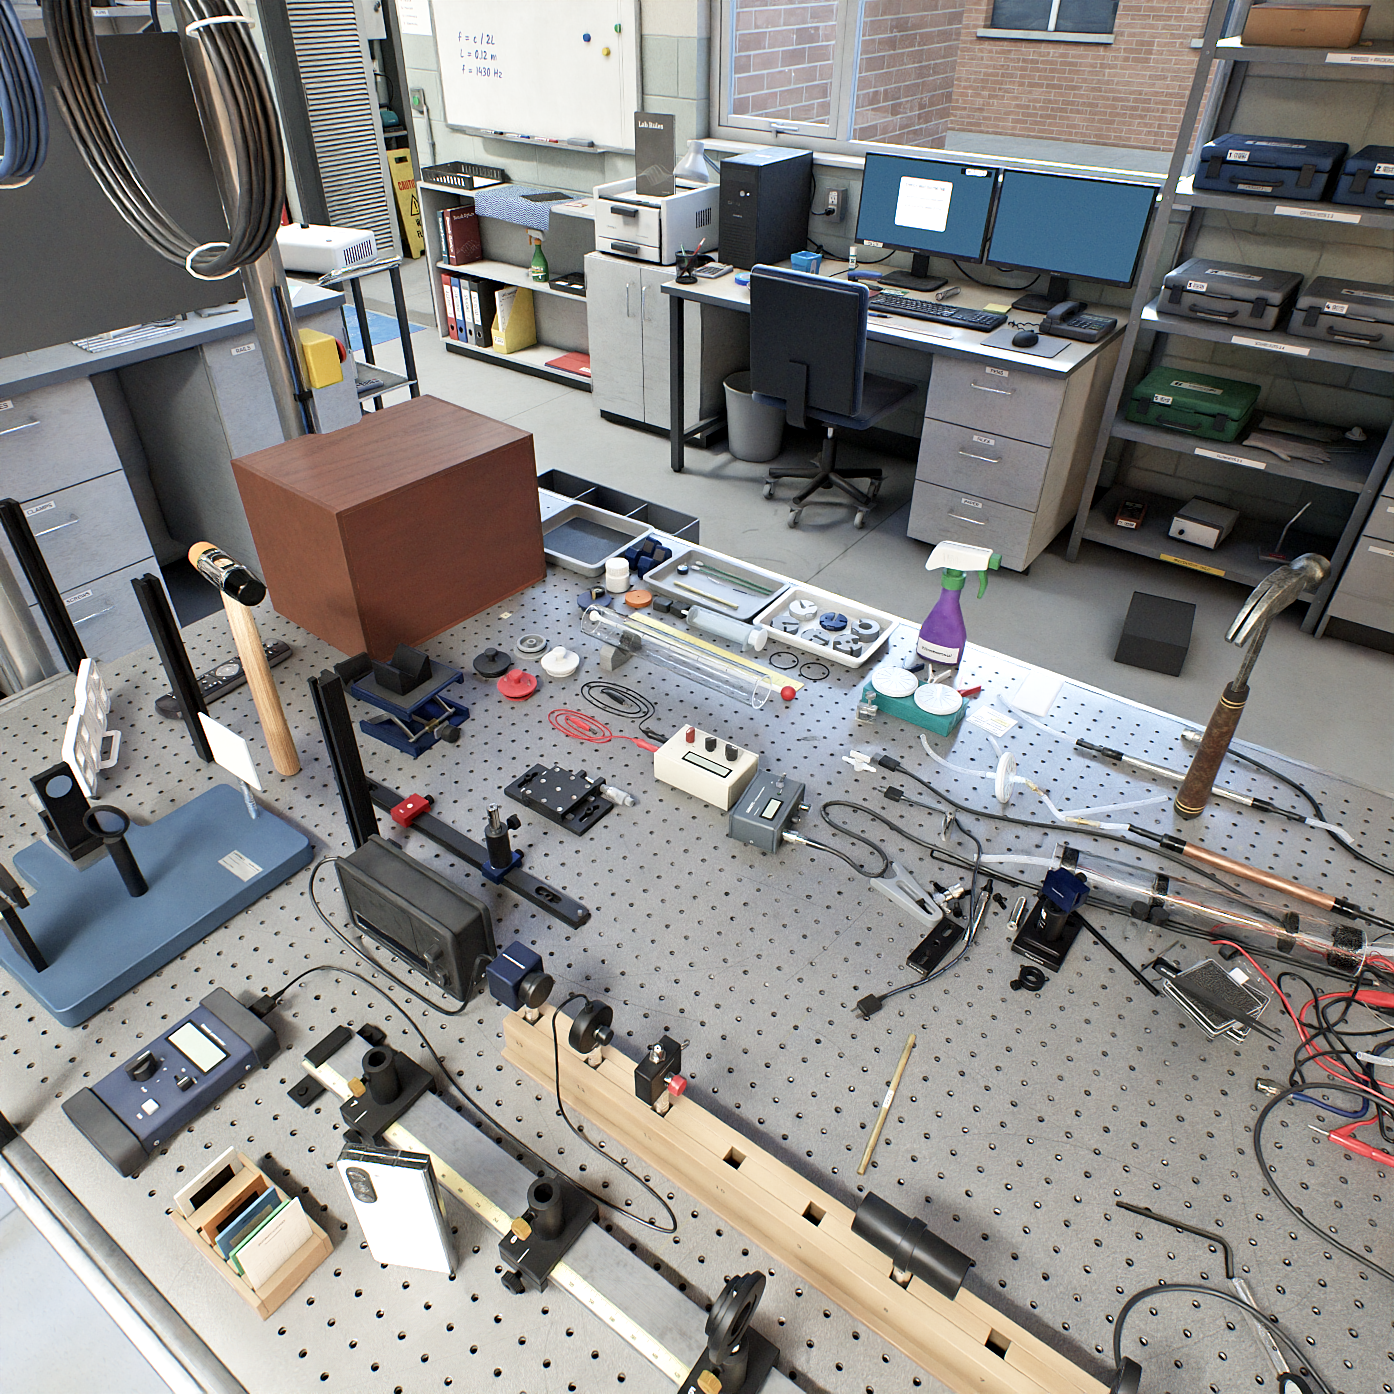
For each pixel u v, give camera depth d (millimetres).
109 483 2613
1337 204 2685
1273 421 3240
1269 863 1148
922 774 1264
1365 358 2745
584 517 1804
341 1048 916
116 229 1332
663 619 1547
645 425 4426
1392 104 2809
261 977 1009
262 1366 737
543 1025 914
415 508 1380
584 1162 859
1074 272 3327
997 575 3450
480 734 1319
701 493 3941
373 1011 978
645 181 4037
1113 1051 951
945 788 1243
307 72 5635
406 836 1169
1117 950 1046
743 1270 792
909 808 1214
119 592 2739
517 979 873
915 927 1067
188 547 3466
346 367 3060
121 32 2752
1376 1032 969
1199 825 1196
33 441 2434
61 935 1012
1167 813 1212
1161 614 3062
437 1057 936
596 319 4235
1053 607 3286
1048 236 3327
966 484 3329
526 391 4807
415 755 1277
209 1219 765
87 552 2631
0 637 1363
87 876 1075
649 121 3902
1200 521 3307
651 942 1052
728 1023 970
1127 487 3717
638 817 1197
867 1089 916
